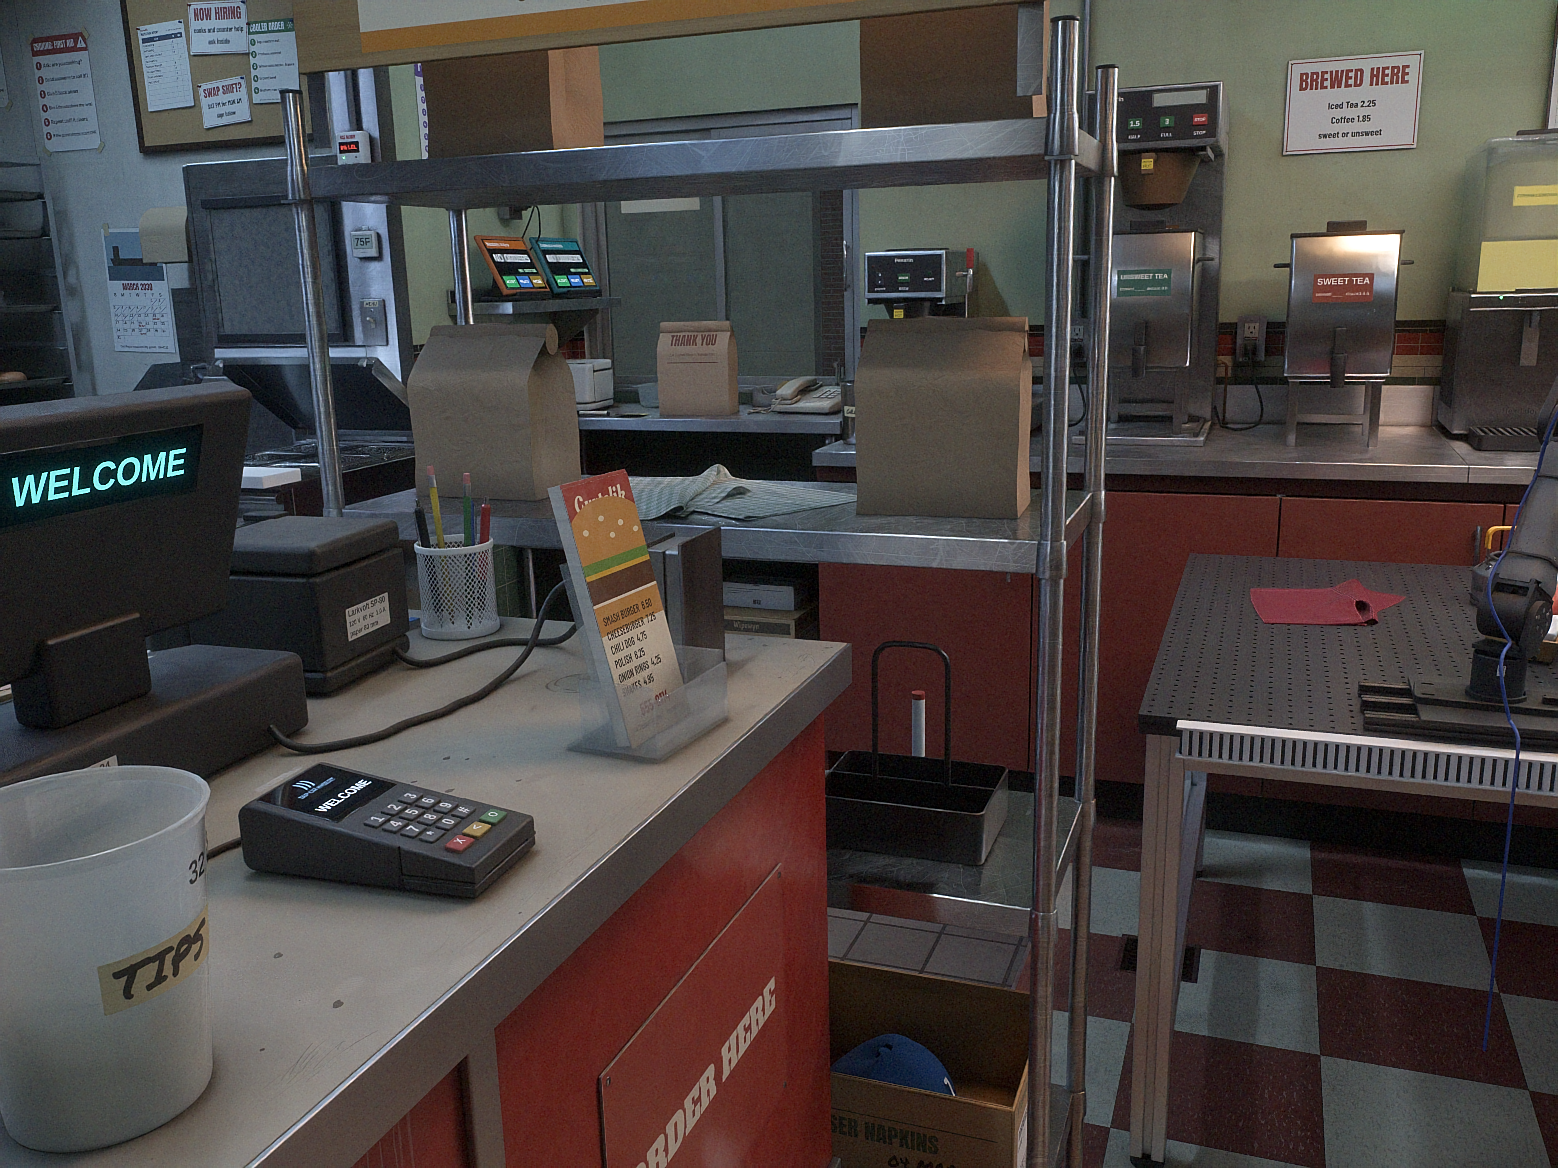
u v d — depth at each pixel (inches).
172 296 181.29
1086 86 132.57
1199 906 105.70
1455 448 112.53
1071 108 46.90
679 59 148.05
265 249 135.25
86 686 36.10
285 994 27.01
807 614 146.12
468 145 60.73
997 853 59.97
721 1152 44.67
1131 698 116.89
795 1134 52.61
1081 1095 69.19
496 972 28.47
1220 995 92.70
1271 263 131.07
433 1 54.97
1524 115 120.70
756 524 55.97
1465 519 104.03
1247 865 112.71
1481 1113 79.11
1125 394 132.37
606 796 36.99
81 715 36.01
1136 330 116.56
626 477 42.38
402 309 129.45
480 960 28.19
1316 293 111.94
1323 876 110.31
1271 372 133.28
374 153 125.22
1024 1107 61.28
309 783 33.52
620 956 36.79
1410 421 128.85
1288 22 125.78
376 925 29.84
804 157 50.91
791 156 51.09
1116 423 130.69
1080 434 122.11
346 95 124.05
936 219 141.87
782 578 149.44
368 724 43.67
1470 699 65.00
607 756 40.12
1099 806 123.47
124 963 21.59
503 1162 30.88
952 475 55.98
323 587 45.75
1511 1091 81.13
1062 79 46.64
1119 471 112.35
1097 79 57.80
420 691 47.10
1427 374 128.28
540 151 54.88
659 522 57.05
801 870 51.36
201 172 136.32
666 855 36.46
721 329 140.59
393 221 127.35
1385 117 124.44
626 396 159.90
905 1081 64.19
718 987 43.52
